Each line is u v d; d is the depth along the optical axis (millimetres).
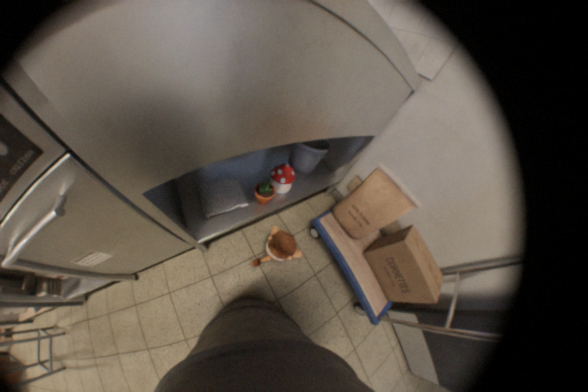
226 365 121
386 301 408
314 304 588
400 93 172
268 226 817
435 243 291
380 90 164
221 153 222
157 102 105
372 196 394
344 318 528
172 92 103
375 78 133
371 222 431
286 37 75
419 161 285
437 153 198
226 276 682
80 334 421
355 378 79
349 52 89
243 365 117
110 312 541
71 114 56
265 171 776
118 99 78
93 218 204
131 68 61
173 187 720
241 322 287
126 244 349
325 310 565
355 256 539
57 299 339
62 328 399
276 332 218
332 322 528
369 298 433
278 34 72
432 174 248
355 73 126
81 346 381
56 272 211
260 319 300
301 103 178
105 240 279
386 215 362
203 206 626
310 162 672
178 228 400
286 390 69
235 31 64
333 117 229
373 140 438
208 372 110
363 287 462
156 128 132
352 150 612
